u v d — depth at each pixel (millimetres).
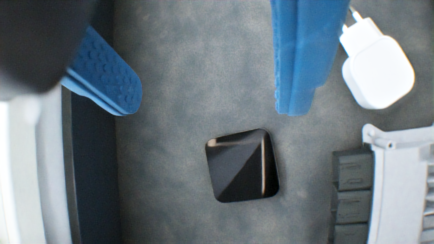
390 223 133
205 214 258
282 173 222
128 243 306
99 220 276
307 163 211
